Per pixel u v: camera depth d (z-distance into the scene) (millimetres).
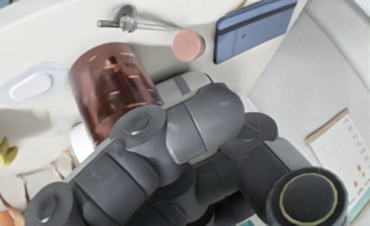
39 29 174
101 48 231
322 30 1112
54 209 64
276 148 93
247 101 827
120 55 234
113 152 77
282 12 327
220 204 120
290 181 77
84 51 229
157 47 286
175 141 81
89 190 69
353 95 948
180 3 239
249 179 91
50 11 166
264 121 106
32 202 70
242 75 494
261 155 92
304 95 885
